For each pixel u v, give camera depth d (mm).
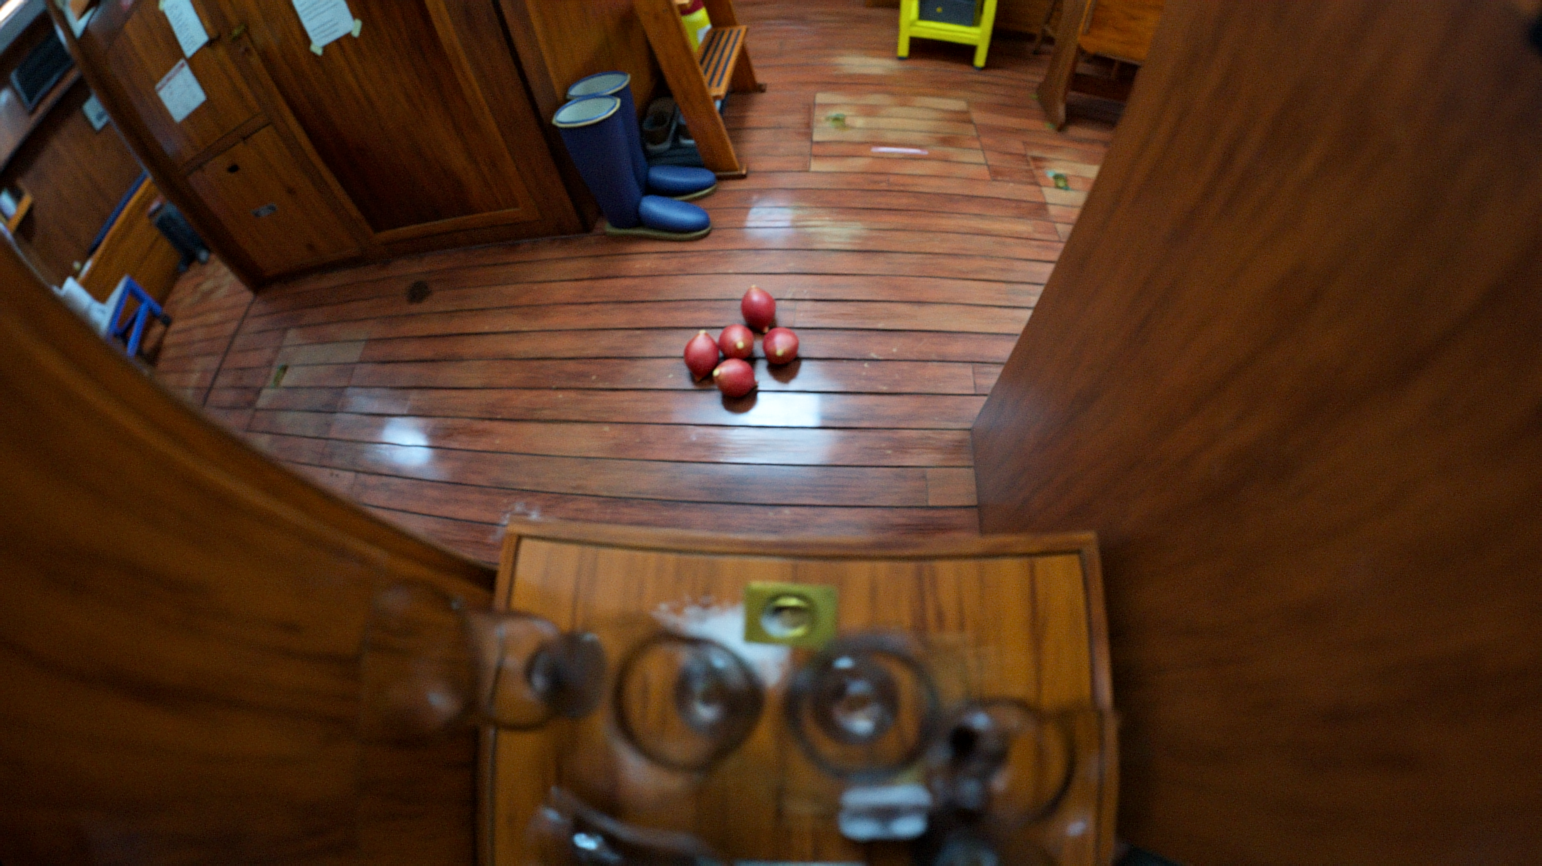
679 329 1075
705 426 970
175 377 1043
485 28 701
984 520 852
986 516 842
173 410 116
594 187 1061
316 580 197
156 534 95
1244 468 265
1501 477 87
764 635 376
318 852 130
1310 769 158
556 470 924
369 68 702
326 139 821
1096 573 396
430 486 898
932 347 1055
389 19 622
